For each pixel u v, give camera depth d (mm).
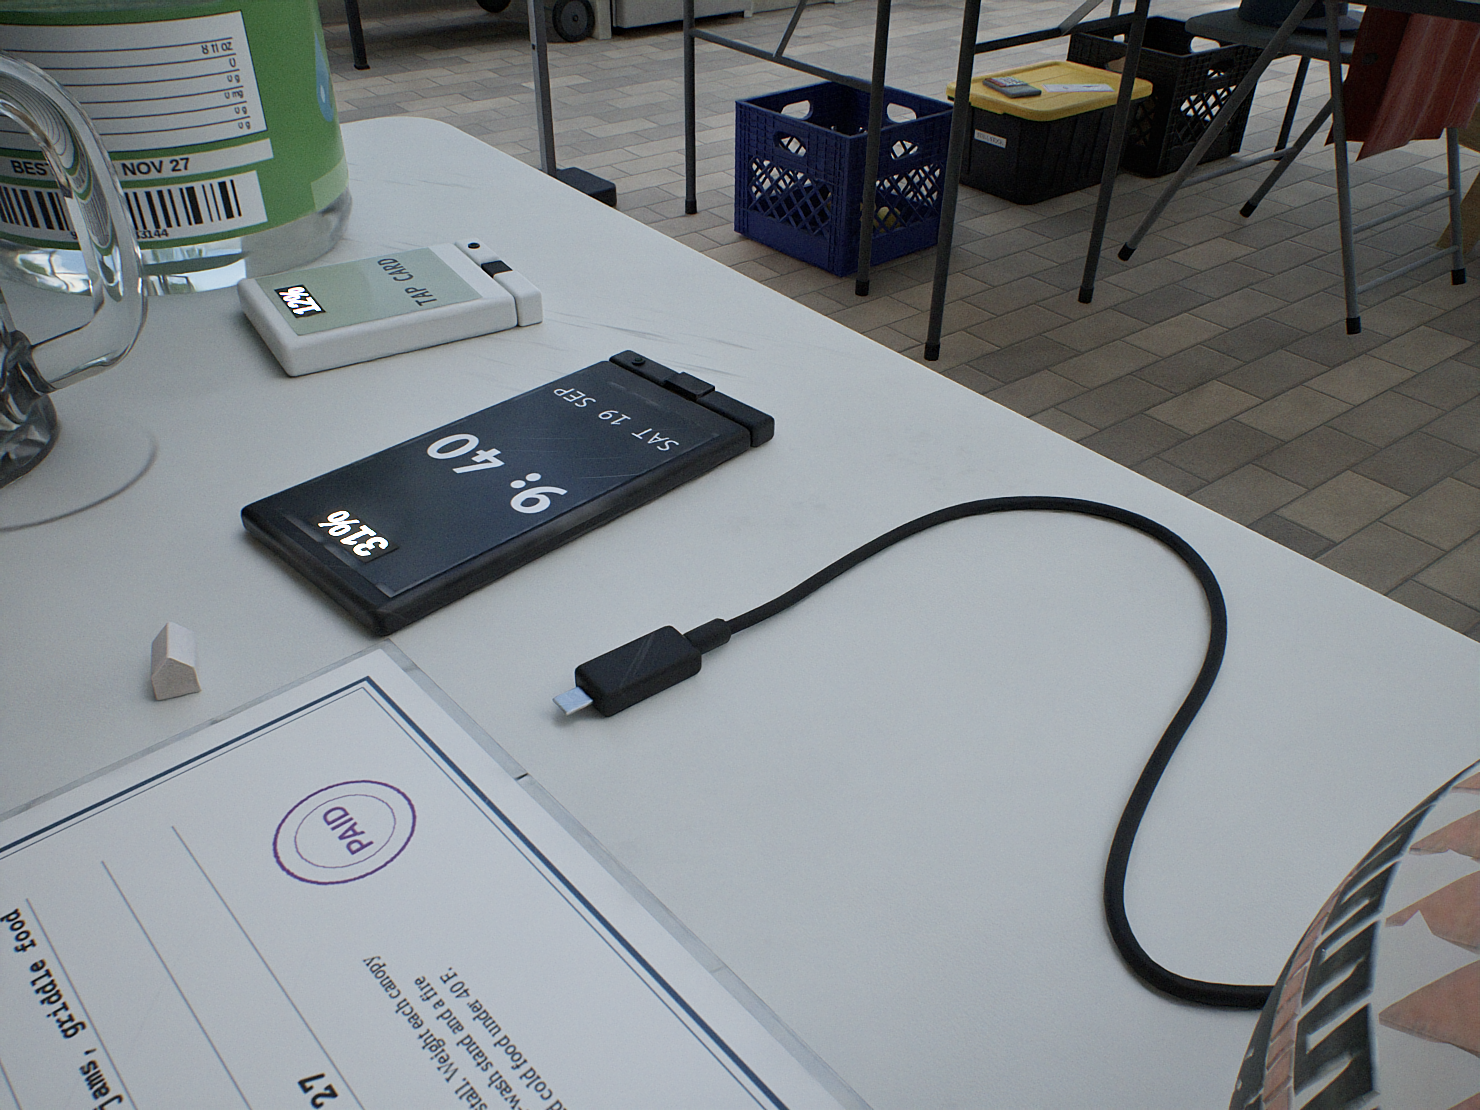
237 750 280
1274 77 3781
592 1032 222
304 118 492
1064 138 2750
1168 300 2365
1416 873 130
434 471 368
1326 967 132
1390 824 269
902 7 4607
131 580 336
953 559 350
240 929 240
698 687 303
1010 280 2440
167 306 486
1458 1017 109
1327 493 1788
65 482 377
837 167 2322
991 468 392
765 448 401
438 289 469
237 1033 222
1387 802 275
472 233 559
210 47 448
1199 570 342
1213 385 2069
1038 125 2665
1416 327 2270
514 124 3282
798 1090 214
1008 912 248
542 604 330
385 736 285
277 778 273
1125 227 2694
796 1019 227
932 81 3718
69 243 467
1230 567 349
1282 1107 126
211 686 301
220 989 229
